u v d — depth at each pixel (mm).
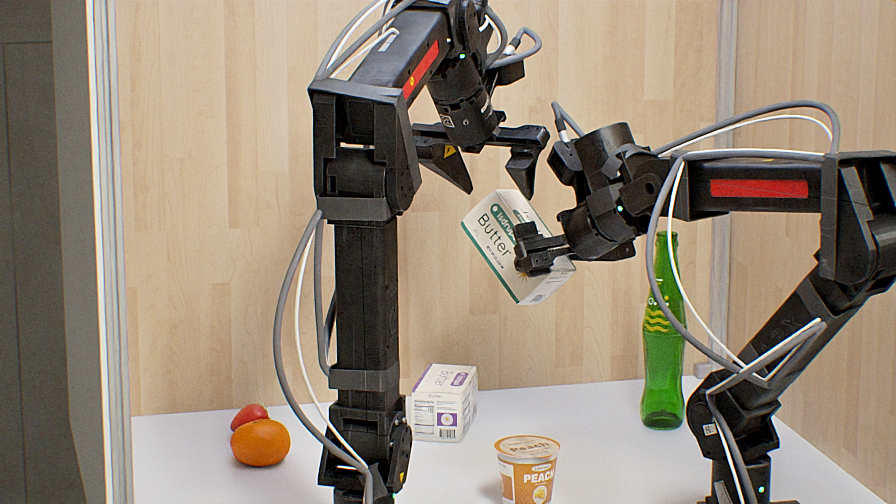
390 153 1942
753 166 2031
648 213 2135
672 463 2400
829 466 2390
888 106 2214
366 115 1962
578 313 2683
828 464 2396
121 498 1947
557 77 2603
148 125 2494
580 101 2618
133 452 2438
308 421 1958
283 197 2554
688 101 2653
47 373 3495
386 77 1979
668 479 2347
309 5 2507
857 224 1928
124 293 1899
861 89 2277
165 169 2511
